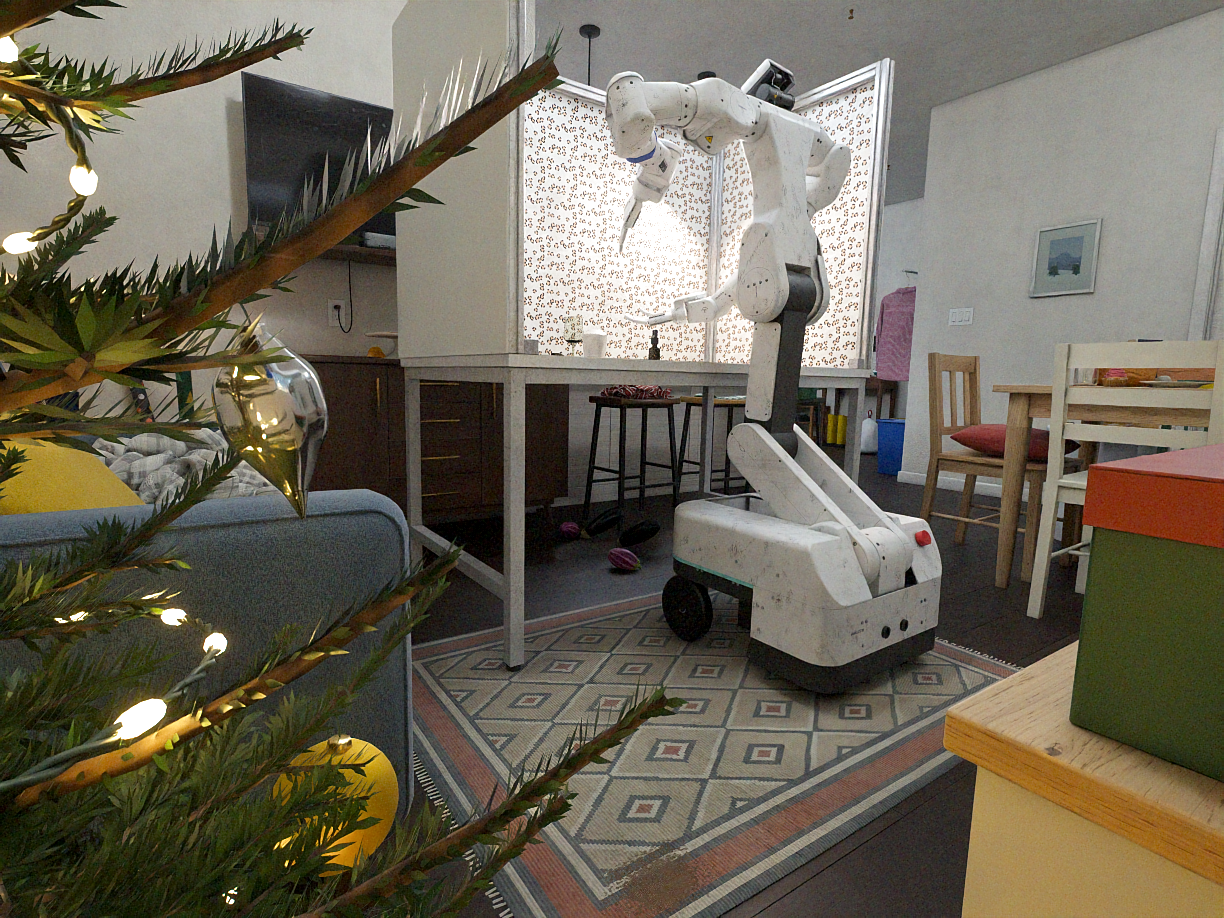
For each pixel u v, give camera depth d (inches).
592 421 145.74
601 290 100.66
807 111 95.69
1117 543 12.77
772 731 52.56
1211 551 11.62
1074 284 150.09
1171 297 136.01
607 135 97.91
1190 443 67.58
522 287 57.26
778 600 58.06
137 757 6.05
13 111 6.87
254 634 26.22
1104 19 132.11
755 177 67.45
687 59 152.45
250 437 10.83
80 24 86.64
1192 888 11.16
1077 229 148.98
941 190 175.09
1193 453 15.75
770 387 67.57
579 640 69.82
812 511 62.21
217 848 7.87
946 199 174.11
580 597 84.10
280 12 99.44
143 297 7.82
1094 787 11.90
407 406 83.75
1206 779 11.80
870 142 87.59
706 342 114.17
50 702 7.32
